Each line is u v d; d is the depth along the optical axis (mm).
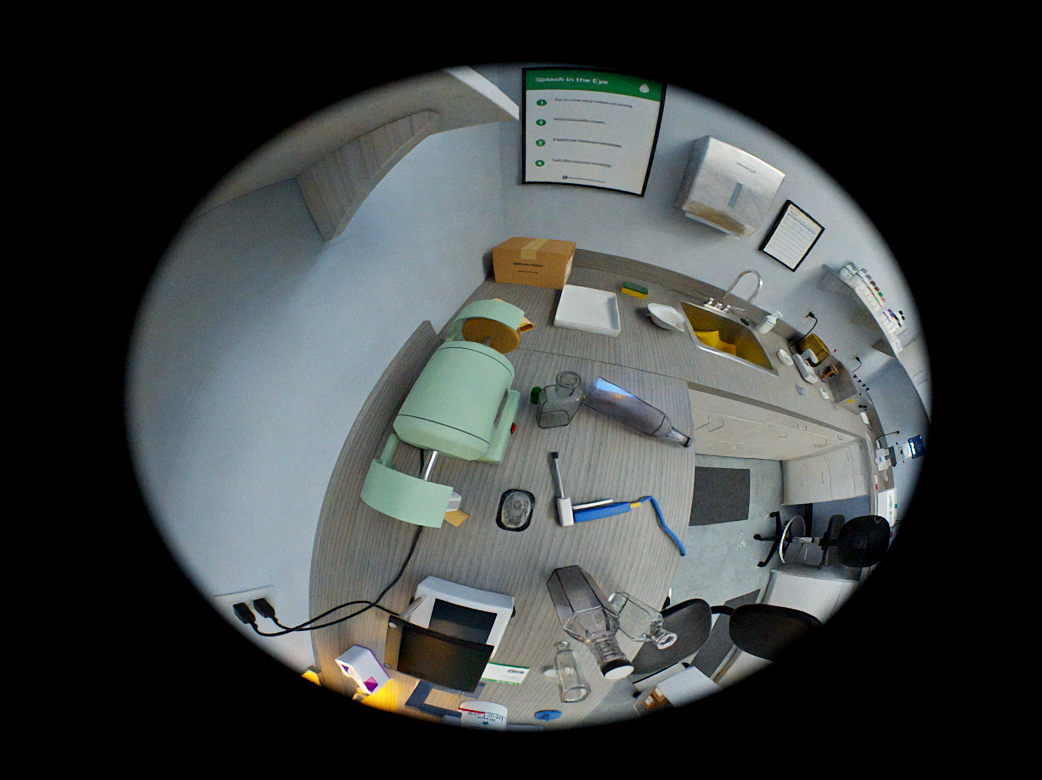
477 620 155
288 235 86
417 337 421
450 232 380
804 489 684
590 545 276
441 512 169
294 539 147
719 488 1045
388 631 78
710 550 801
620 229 554
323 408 241
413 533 280
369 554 242
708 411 603
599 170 323
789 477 891
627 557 257
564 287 618
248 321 96
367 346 308
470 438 220
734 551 748
